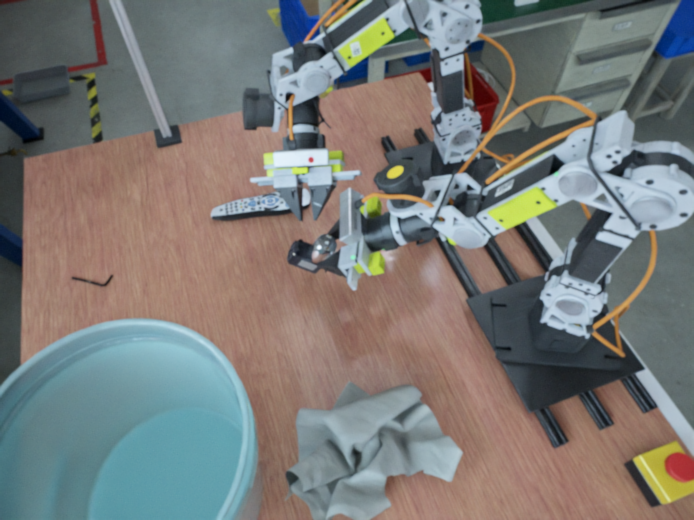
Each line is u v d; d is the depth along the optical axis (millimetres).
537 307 855
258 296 968
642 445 809
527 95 2061
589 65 1847
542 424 821
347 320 938
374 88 1330
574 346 842
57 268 1006
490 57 2233
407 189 729
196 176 1149
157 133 1214
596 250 651
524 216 655
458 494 768
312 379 873
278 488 773
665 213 560
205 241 1043
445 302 960
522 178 662
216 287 980
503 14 1535
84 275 996
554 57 1849
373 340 915
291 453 803
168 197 1113
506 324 892
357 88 1330
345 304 958
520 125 2080
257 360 893
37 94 2452
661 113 2382
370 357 896
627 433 820
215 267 1006
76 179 1144
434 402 849
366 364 888
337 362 891
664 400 854
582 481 779
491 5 1565
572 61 1800
